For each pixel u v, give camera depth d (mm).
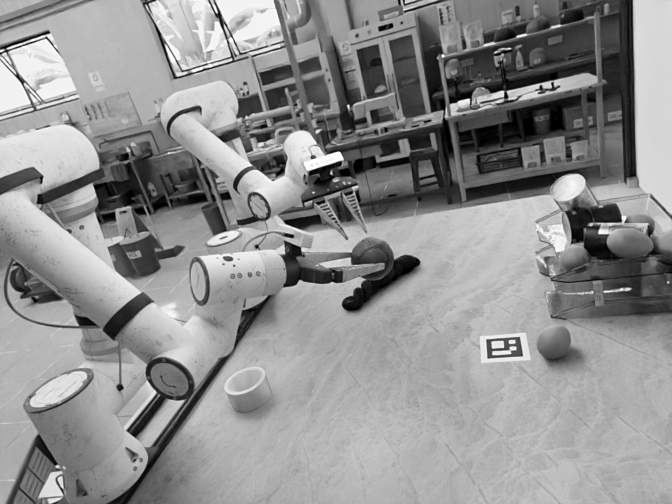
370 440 904
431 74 6404
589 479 727
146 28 6961
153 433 1089
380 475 827
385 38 5820
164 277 4787
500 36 4017
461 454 824
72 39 7268
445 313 1229
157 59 7116
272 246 1549
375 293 1420
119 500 893
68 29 7217
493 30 5814
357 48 5933
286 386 1120
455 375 1008
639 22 1422
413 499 769
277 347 1285
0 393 3449
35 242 709
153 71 7205
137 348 735
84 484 883
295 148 1211
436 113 4819
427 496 768
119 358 938
